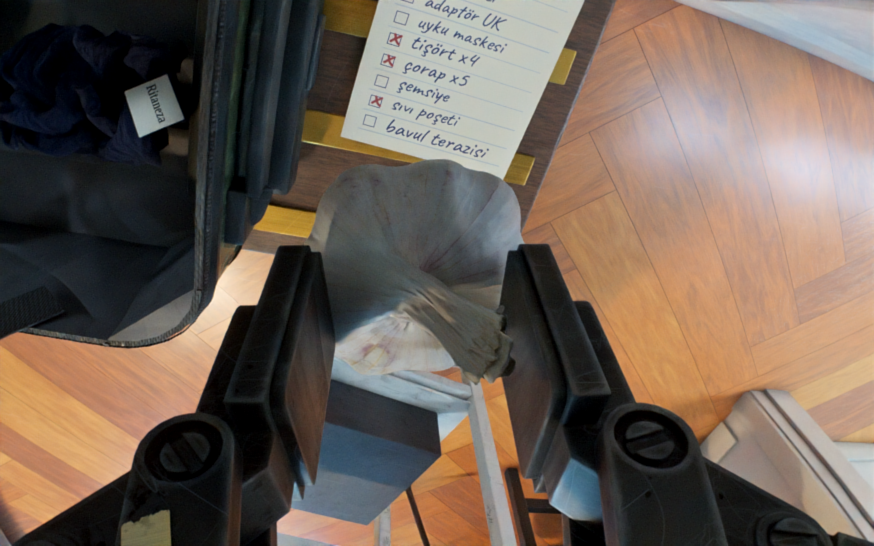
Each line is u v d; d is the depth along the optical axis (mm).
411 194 102
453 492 1402
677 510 54
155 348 1028
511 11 266
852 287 1080
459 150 310
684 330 1109
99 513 56
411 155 311
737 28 746
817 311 1113
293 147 271
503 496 712
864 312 1130
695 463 59
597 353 81
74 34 217
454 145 308
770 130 850
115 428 1162
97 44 218
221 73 191
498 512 680
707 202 926
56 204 298
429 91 289
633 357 1145
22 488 1293
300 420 74
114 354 1030
